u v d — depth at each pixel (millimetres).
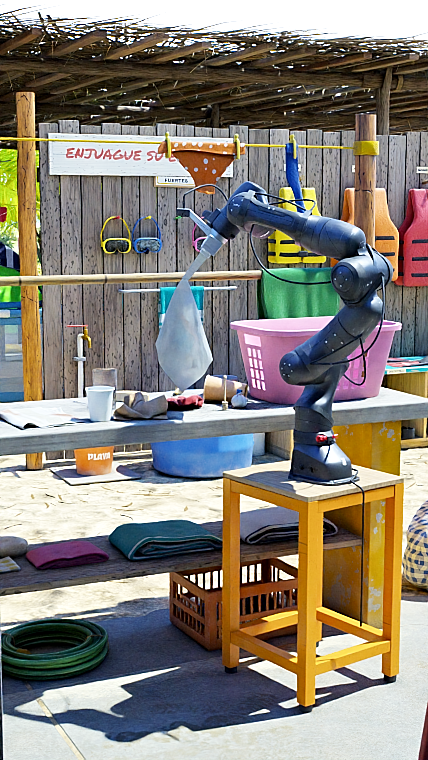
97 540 3873
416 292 7295
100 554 3630
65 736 3152
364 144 4210
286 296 4174
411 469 6387
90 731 3175
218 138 6554
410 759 3014
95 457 6151
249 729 3188
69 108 11975
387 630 3481
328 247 3235
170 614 3986
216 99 11879
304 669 3267
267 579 4149
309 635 3255
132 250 6451
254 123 14780
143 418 3479
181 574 3986
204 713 3286
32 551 3657
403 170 7126
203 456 6119
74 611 4116
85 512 5482
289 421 3621
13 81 10163
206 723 3222
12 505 5607
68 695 3410
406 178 7144
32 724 3218
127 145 6332
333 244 3221
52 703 3355
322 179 6900
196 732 3169
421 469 6391
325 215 6940
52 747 3081
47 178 6193
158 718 3256
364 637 3568
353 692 3432
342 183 6956
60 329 6341
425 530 4284
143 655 3716
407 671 3588
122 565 3602
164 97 11899
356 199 4265
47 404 3760
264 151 6710
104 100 12248
